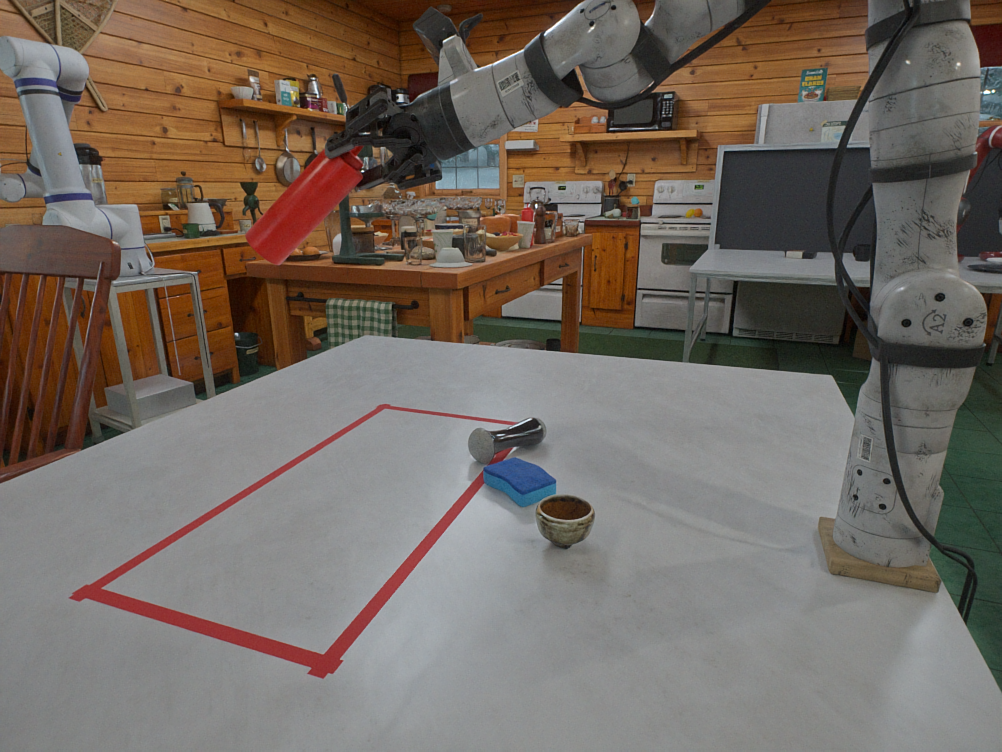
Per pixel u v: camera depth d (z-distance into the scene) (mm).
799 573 713
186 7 3797
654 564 733
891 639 608
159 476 968
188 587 696
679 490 911
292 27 4650
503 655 591
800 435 1109
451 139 671
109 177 3468
